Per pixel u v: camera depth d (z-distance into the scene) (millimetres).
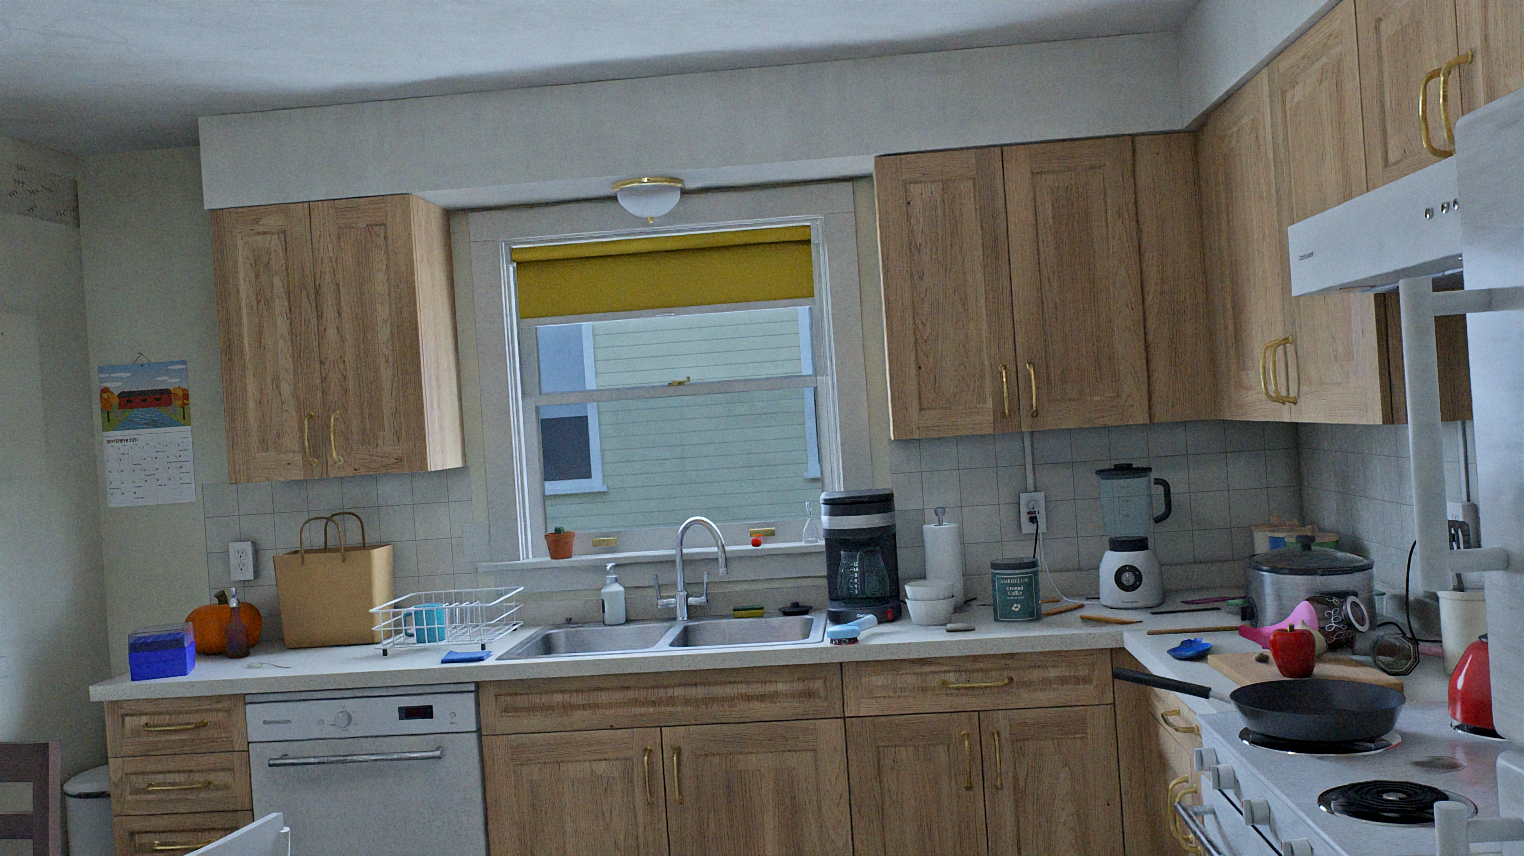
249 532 4077
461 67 3417
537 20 3068
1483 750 2031
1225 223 3284
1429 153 2008
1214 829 2304
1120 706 3292
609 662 3352
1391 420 2353
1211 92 3221
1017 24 3368
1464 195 1029
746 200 3936
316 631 3851
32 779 2640
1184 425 3856
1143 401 3553
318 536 4060
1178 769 2910
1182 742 2852
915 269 3604
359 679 3403
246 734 3468
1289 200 2781
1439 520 999
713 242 3919
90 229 4113
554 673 3363
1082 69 3536
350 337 3703
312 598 3847
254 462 3720
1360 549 3390
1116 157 3553
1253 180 3014
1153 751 3171
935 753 3334
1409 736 2136
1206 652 2843
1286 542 3444
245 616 3863
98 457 4117
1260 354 3050
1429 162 2090
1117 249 3555
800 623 3812
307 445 3662
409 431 3684
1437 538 999
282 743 3446
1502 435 994
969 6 3187
